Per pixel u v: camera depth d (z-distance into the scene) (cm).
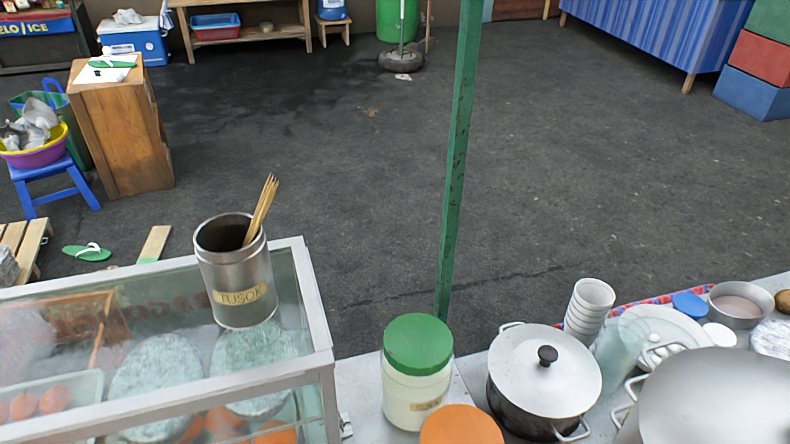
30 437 44.8
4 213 261.1
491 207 271.6
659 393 49.9
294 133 334.5
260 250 50.8
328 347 53.0
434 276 228.8
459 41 58.5
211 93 383.3
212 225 53.1
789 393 46.9
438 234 252.7
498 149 321.6
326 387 54.0
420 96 384.2
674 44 391.5
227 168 298.9
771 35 344.9
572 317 92.0
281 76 411.5
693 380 49.4
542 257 240.2
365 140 328.3
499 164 307.0
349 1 481.9
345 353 194.4
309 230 253.8
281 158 308.8
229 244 55.9
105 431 47.0
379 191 282.1
